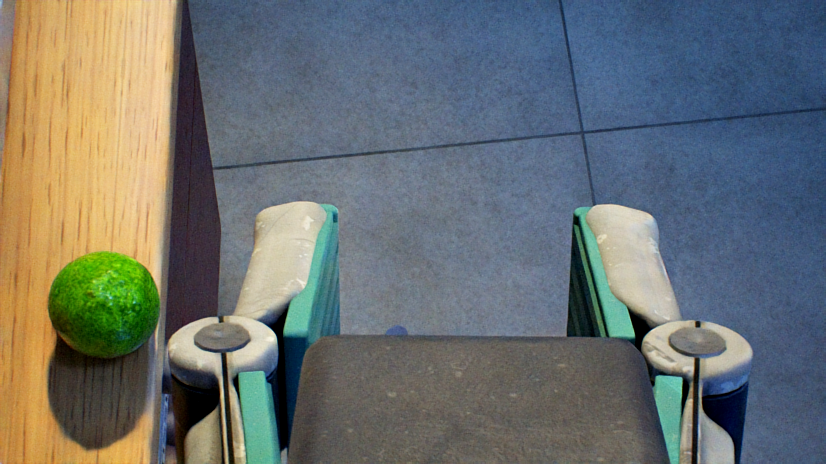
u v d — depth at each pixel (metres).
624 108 1.629
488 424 0.129
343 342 0.142
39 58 0.639
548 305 1.563
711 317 1.574
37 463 0.594
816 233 1.609
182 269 0.990
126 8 0.648
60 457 0.595
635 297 0.224
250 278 0.231
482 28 1.641
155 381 0.609
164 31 0.647
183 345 0.210
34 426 0.597
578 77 1.635
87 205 0.623
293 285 0.226
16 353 0.605
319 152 1.588
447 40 1.634
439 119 1.609
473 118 1.612
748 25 1.668
